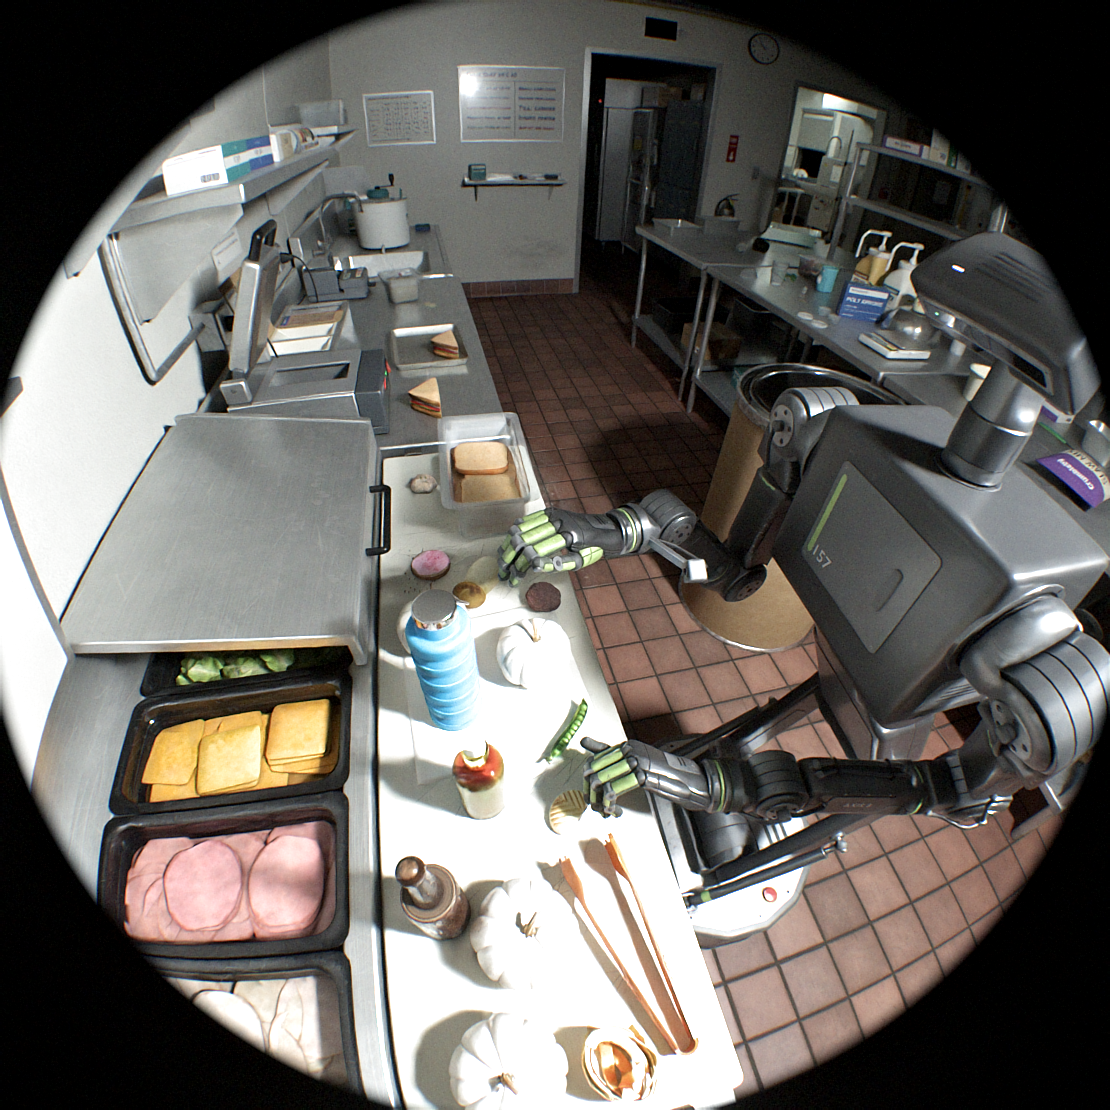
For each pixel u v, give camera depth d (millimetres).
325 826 587
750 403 1456
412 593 838
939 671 431
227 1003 426
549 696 706
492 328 4255
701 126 4357
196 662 741
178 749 638
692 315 3528
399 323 1821
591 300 4914
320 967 448
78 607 593
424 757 636
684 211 5006
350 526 819
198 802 556
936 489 425
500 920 453
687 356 3153
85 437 737
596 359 3828
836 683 780
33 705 450
